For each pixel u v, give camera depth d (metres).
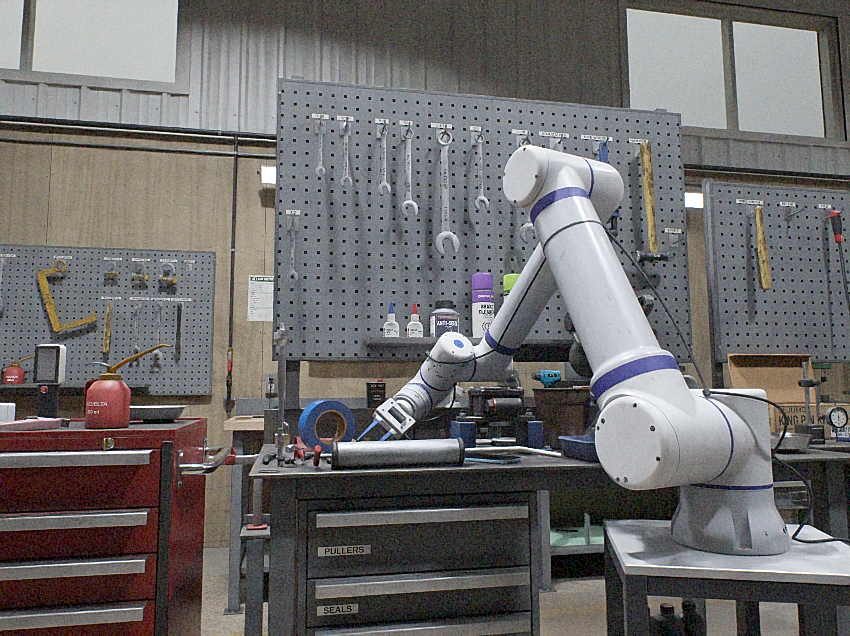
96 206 3.739
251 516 2.025
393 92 2.007
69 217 3.703
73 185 3.726
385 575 1.281
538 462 1.382
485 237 2.017
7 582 1.217
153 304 3.706
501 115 2.072
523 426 1.594
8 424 1.305
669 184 2.167
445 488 1.327
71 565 1.211
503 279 2.014
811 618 1.288
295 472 1.235
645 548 1.148
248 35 4.036
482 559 1.322
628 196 2.131
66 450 1.272
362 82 4.160
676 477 1.049
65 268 3.593
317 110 1.953
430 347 1.944
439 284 1.971
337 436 1.599
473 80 4.315
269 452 1.617
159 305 3.680
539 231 1.339
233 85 3.992
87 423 1.418
